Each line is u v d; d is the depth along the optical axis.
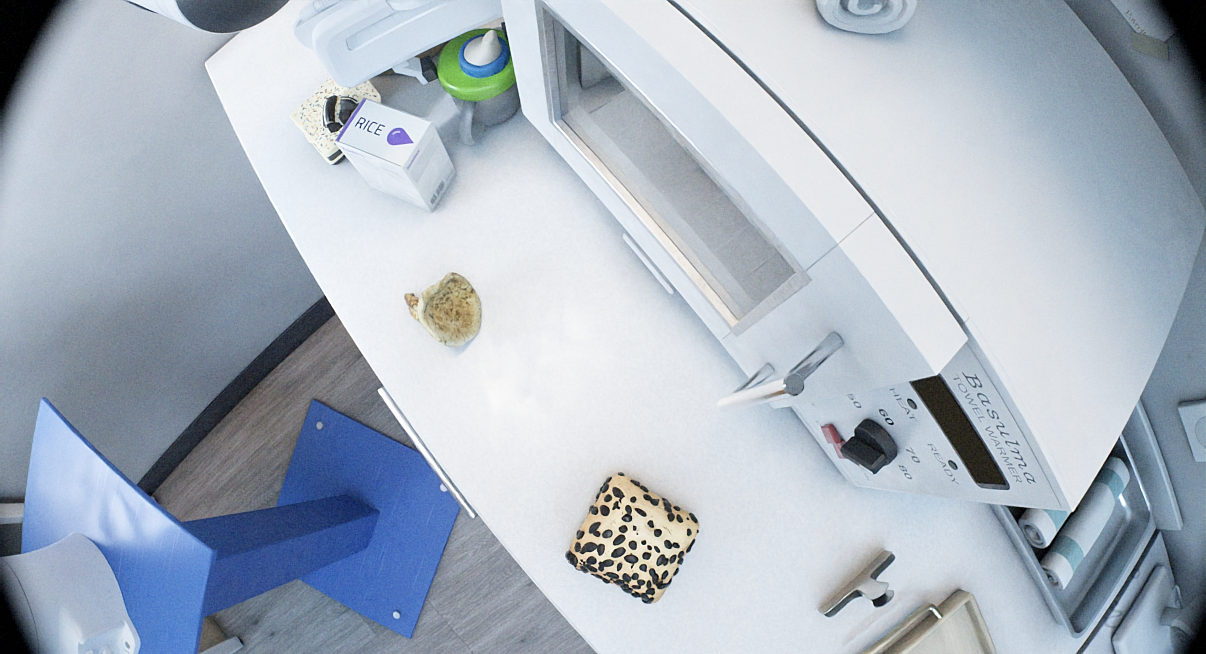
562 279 0.497
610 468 0.475
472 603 1.301
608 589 0.460
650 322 0.493
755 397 0.287
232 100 0.520
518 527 0.466
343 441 1.337
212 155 0.678
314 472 1.323
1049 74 0.230
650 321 0.493
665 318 0.494
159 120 0.544
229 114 0.517
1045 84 0.228
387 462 1.333
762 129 0.215
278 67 0.526
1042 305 0.208
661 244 0.390
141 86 0.476
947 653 0.447
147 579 0.416
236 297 1.011
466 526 1.329
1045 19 0.238
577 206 0.507
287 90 0.521
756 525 0.471
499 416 0.479
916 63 0.224
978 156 0.218
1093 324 0.208
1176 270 0.216
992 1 0.236
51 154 0.416
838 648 0.455
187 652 0.407
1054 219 0.215
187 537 0.427
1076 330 0.207
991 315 0.207
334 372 1.373
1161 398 0.414
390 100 0.520
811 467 0.479
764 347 0.355
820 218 0.210
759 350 0.366
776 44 0.222
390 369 0.482
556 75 0.346
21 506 0.723
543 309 0.493
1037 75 0.229
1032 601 0.461
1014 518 0.473
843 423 0.392
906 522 0.473
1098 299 0.210
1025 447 0.210
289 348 1.346
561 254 0.500
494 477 0.471
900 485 0.366
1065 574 0.422
